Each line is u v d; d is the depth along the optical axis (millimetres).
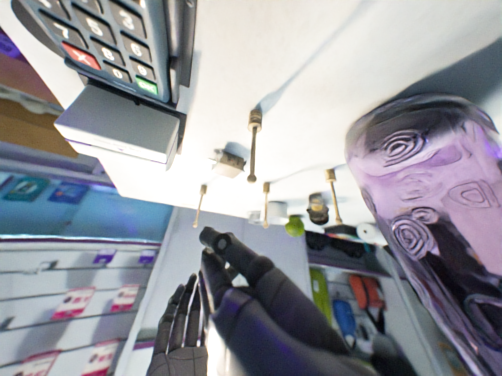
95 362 1019
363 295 1813
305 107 229
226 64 190
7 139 1095
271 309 96
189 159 356
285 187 440
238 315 98
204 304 131
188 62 187
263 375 84
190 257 1264
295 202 526
